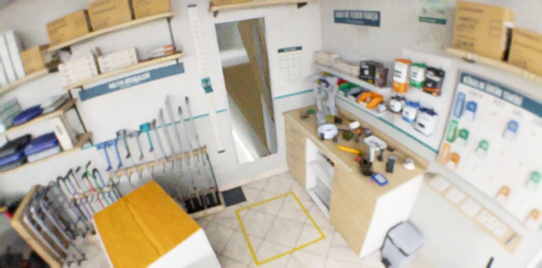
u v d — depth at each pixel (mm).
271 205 2528
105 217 1478
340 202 1840
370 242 1661
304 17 2187
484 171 1013
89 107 1830
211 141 2459
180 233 1347
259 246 2073
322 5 2136
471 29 756
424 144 1468
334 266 1789
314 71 2513
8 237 1593
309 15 2193
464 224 1199
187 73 2054
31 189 1767
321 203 2351
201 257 1463
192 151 2271
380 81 1572
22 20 1234
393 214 1579
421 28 1221
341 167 1665
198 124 2320
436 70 1144
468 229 1167
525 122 724
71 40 1324
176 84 2062
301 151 2373
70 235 2089
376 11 1530
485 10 654
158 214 1500
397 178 1459
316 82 2105
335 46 2172
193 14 1818
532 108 672
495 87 859
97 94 1803
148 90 1987
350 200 1681
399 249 1522
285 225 2263
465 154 1133
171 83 2040
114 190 2174
